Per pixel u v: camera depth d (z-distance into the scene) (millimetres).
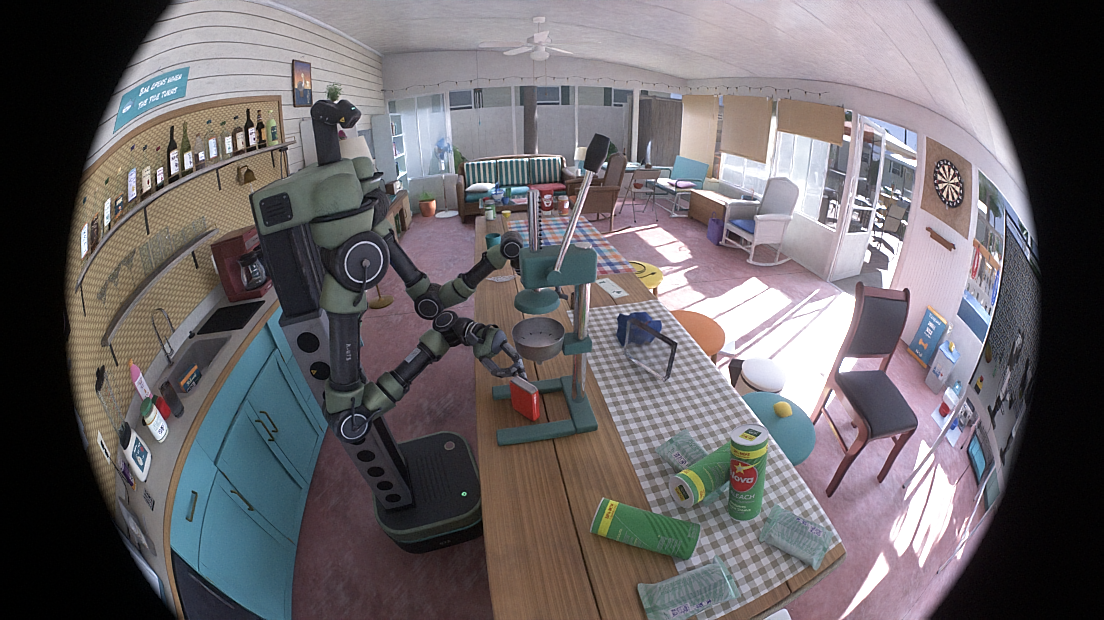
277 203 467
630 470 652
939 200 1612
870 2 584
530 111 6204
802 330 2607
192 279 1125
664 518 496
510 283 1371
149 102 370
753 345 2467
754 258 3981
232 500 751
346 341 640
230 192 1438
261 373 1168
